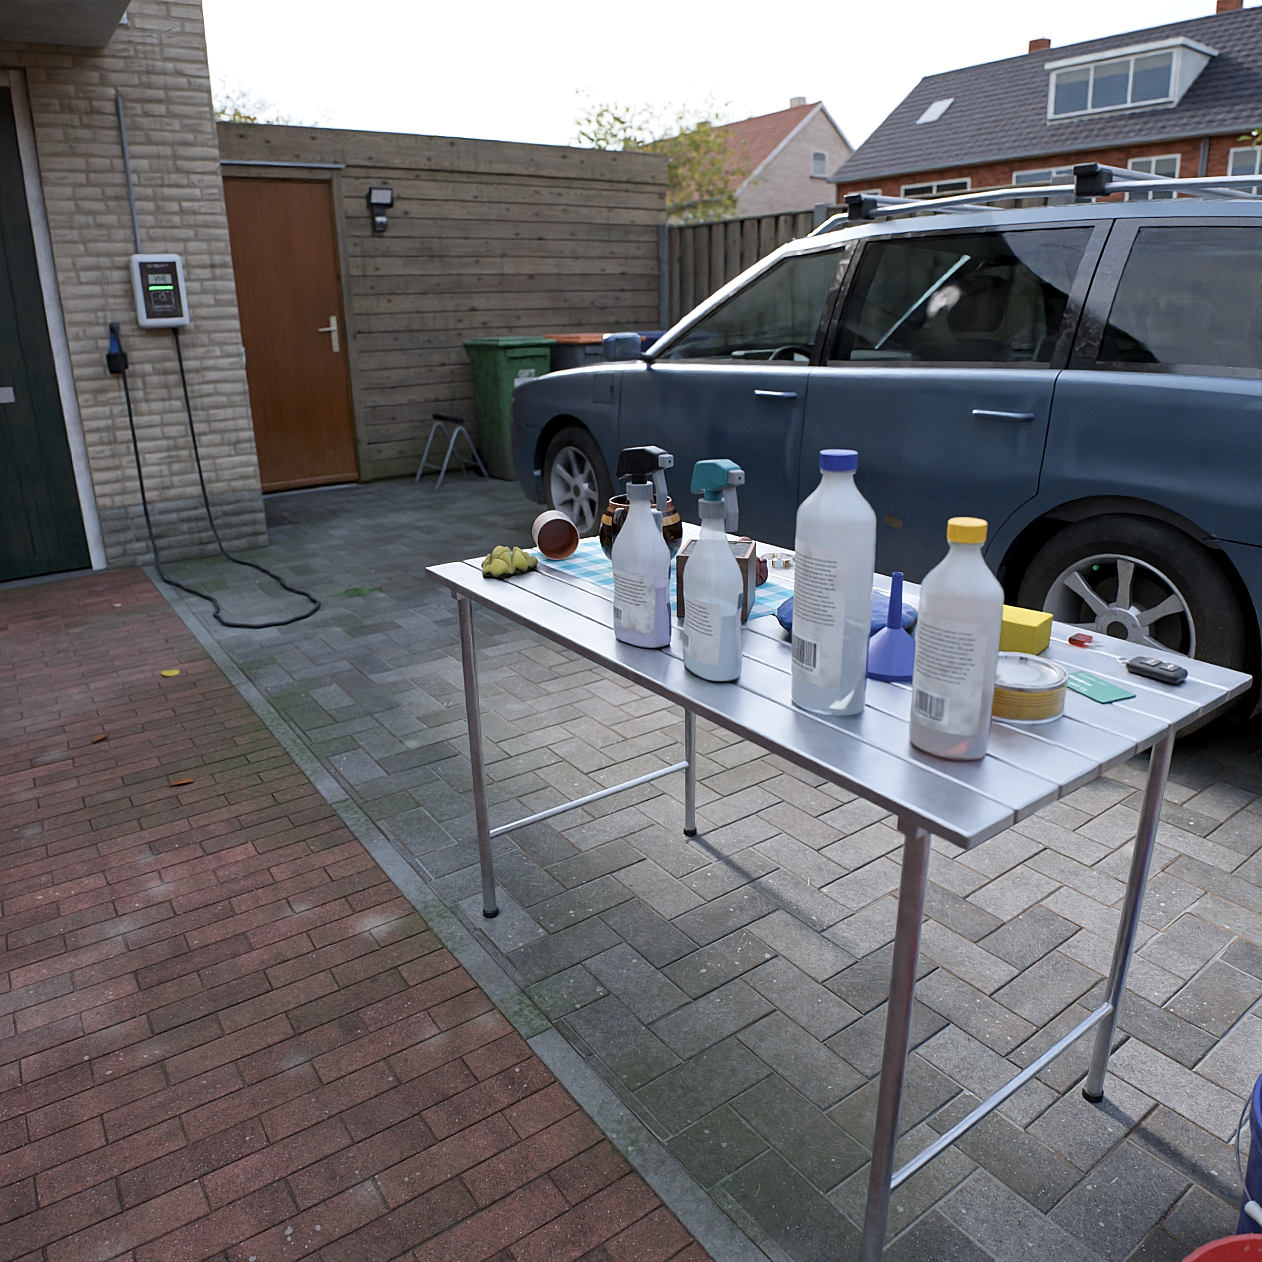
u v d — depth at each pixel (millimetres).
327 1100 1433
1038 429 2521
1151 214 2382
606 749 2603
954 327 3104
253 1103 1426
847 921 1842
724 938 1804
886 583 1544
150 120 4195
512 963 1749
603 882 1993
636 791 2371
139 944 1806
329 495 6413
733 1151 1332
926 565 2918
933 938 1783
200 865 2076
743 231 6965
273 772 2503
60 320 4264
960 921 1830
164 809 2318
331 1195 1270
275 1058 1518
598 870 2037
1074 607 2655
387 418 6761
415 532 5247
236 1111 1411
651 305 7835
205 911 1911
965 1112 1382
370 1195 1269
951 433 2746
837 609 1005
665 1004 1632
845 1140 1343
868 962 1723
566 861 2073
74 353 4264
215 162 4402
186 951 1786
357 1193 1272
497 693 3002
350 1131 1376
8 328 4173
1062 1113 1371
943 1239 1184
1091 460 2410
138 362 4434
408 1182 1289
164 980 1703
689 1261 1169
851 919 1848
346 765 2538
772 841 2132
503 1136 1366
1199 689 1092
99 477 4458
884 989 1651
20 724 2830
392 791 2395
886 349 4889
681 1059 1511
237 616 3838
